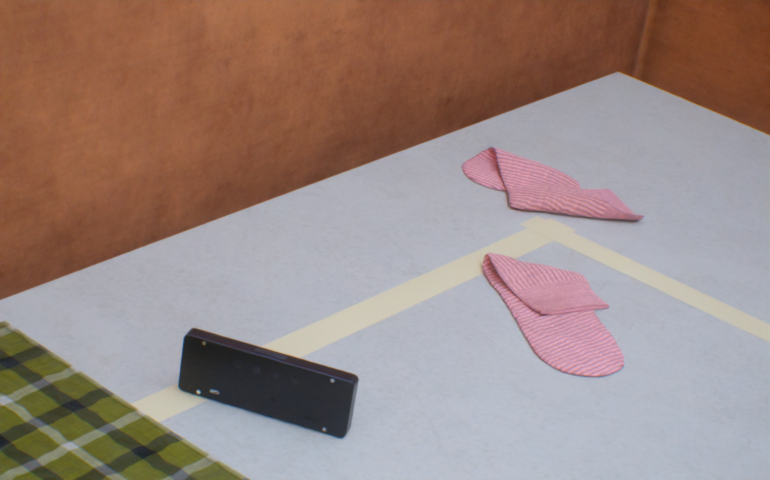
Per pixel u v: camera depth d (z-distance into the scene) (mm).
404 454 1641
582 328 1890
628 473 1667
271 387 1646
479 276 1968
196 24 1985
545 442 1694
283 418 1656
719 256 2101
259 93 2123
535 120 2378
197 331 1657
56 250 1950
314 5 2139
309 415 1647
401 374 1764
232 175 2145
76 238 1968
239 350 1641
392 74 2325
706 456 1712
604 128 2390
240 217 2006
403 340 1822
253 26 2065
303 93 2191
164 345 1745
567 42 2649
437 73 2407
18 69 1797
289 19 2112
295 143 2219
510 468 1646
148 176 2024
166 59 1969
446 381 1765
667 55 2815
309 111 2215
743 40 2726
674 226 2155
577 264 2028
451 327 1860
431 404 1723
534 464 1658
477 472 1633
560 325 1889
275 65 2126
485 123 2344
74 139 1904
